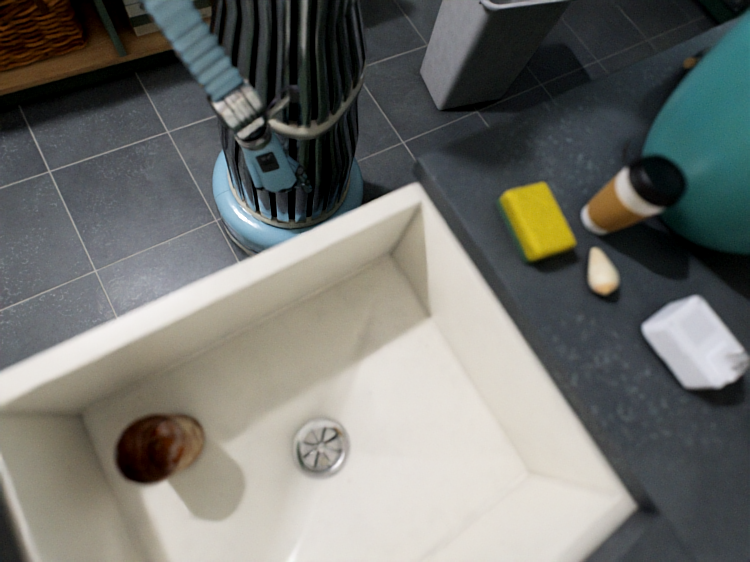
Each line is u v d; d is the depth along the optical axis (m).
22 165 1.341
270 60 0.699
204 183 1.435
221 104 0.605
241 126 0.635
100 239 1.309
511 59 1.560
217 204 1.192
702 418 0.471
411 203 0.537
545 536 0.471
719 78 0.418
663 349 0.473
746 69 0.389
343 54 0.741
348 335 0.658
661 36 2.172
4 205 1.290
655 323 0.471
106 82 1.495
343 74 0.781
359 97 1.680
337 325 0.660
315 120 0.814
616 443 0.443
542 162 0.552
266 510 0.559
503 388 0.585
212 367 0.606
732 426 0.475
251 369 0.615
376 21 1.836
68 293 1.240
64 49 1.358
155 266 1.313
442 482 0.611
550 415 0.511
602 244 0.526
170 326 0.448
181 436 0.567
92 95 1.468
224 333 0.595
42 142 1.378
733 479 0.454
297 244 0.490
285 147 0.865
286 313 0.652
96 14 1.449
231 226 1.186
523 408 0.562
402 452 0.615
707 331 0.461
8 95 1.361
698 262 0.545
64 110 1.430
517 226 0.488
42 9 1.210
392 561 0.567
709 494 0.443
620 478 0.461
